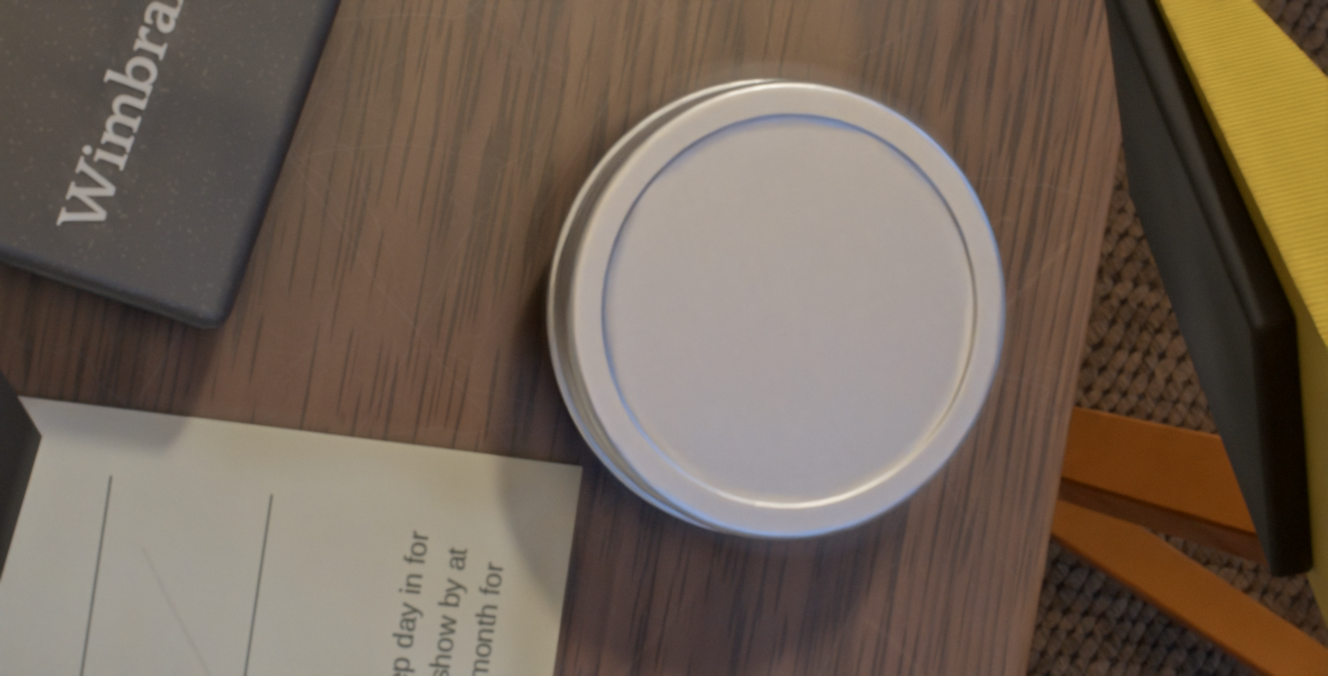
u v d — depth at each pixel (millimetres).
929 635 341
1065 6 343
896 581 340
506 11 321
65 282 285
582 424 310
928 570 341
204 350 312
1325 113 95
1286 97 97
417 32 318
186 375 311
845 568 337
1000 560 344
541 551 324
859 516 309
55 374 307
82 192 282
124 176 284
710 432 304
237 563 313
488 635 322
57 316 307
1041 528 346
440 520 320
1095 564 1037
